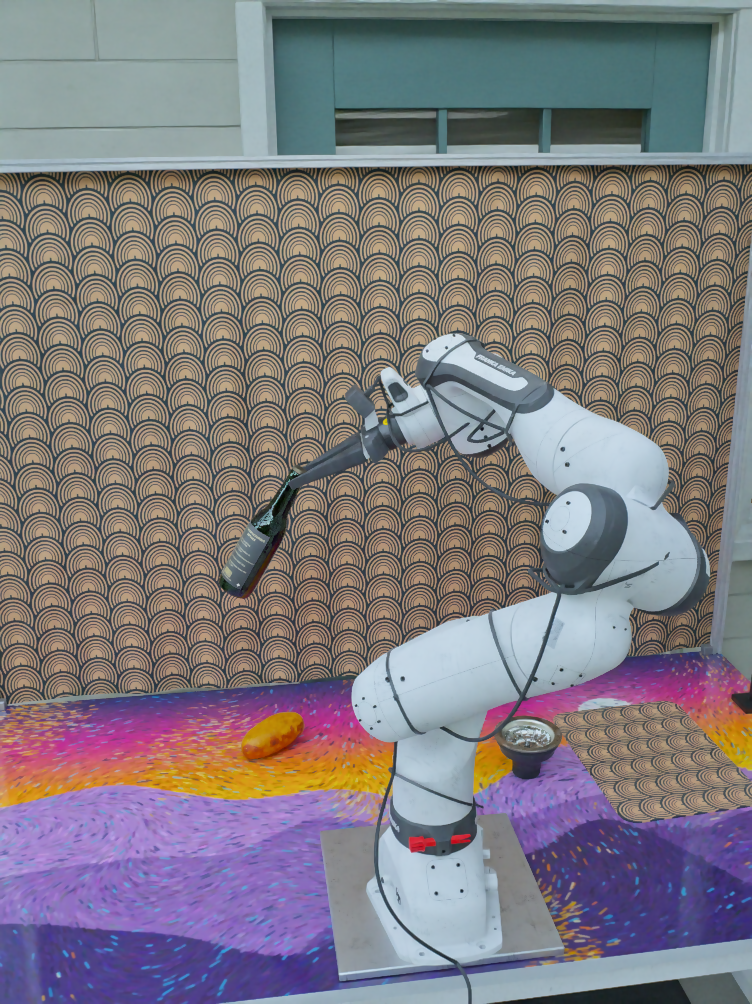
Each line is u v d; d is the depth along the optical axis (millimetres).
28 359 1736
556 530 1054
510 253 1799
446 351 1352
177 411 1807
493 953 1280
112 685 1964
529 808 1597
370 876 1426
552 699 1927
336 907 1366
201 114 1818
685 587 1101
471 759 1313
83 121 1792
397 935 1301
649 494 1121
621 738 1785
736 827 1541
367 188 1727
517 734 1702
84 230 1687
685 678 1999
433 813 1305
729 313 1892
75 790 1657
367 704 1208
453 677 1186
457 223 1762
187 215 1702
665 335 1888
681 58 1976
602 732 1805
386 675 1207
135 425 1799
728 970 1341
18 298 1701
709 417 1956
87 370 1763
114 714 1891
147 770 1711
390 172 1724
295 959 1293
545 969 1280
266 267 1746
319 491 1889
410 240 1765
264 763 1729
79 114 1788
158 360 1770
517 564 1991
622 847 1500
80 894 1414
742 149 1966
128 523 1856
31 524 1829
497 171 1747
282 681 2001
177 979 1262
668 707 1886
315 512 1902
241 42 1773
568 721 1843
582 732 1806
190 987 1249
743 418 1934
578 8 1854
